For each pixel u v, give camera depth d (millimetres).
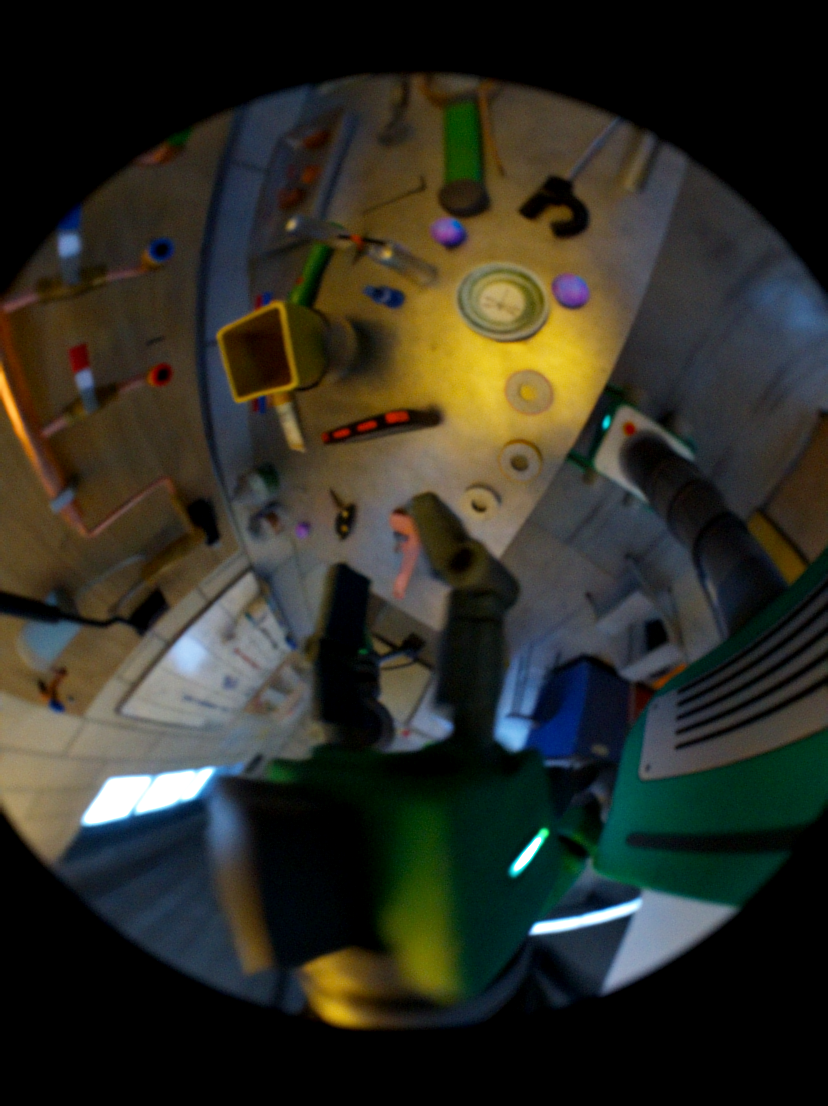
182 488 280
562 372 179
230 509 538
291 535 652
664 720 120
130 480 181
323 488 463
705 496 205
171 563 273
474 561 61
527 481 266
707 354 257
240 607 724
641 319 365
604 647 1460
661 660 731
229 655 746
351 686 92
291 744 2234
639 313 352
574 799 164
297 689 1651
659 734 114
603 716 1165
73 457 79
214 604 589
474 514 330
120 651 212
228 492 505
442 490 346
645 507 622
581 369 166
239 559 652
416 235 116
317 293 205
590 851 81
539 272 111
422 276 148
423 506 92
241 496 447
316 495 487
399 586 515
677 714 108
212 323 209
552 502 1107
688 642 992
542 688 1851
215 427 374
